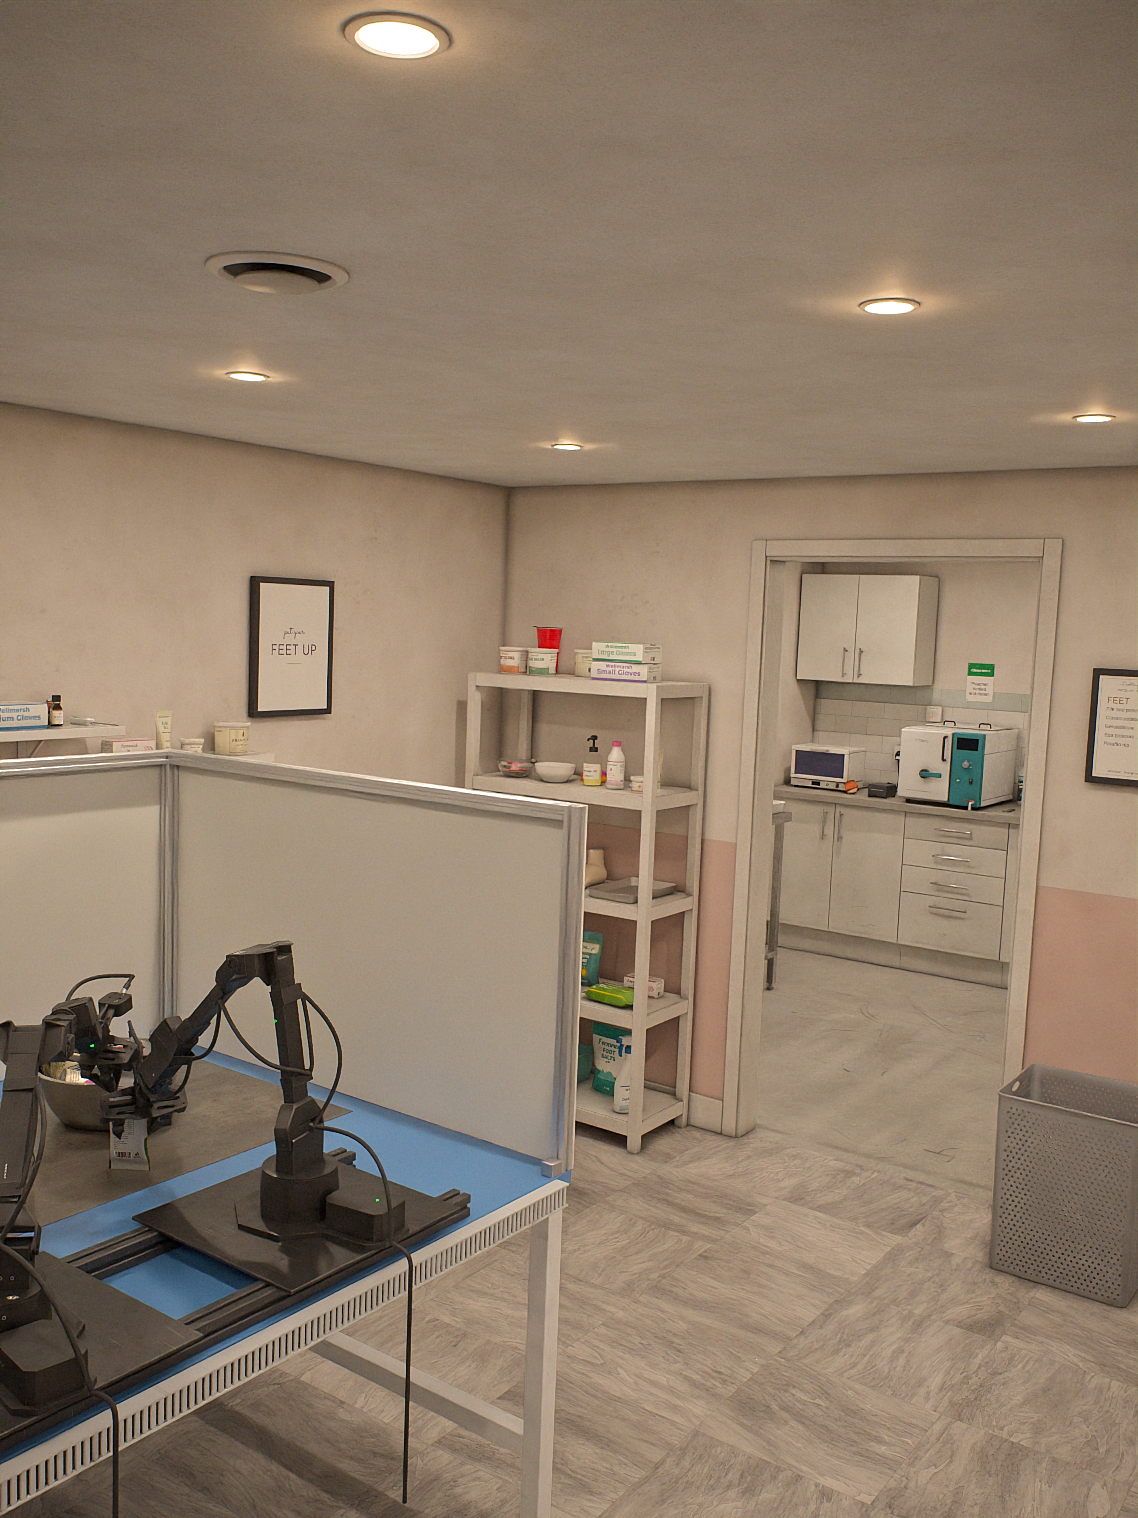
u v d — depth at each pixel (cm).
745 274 195.1
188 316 237.3
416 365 275.3
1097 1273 386.5
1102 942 403.0
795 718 787.4
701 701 470.8
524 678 475.8
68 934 303.7
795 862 758.0
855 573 787.5
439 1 112.4
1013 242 174.4
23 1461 164.4
